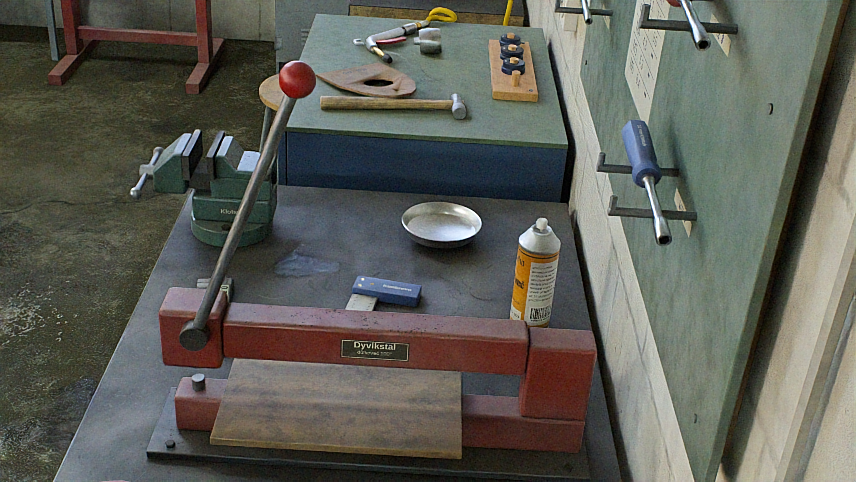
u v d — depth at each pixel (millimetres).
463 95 2329
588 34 1871
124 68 4846
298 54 4807
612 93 1593
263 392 1398
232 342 1356
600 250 1805
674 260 1148
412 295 1745
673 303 1141
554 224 2026
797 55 805
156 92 4626
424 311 1742
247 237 1883
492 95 2330
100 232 3561
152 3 5185
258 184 1209
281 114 1164
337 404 1385
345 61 2468
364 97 2225
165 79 4761
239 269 1821
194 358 1362
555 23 2656
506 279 1843
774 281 920
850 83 785
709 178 1029
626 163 1451
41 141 4138
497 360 1361
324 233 1945
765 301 930
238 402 1377
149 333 1644
